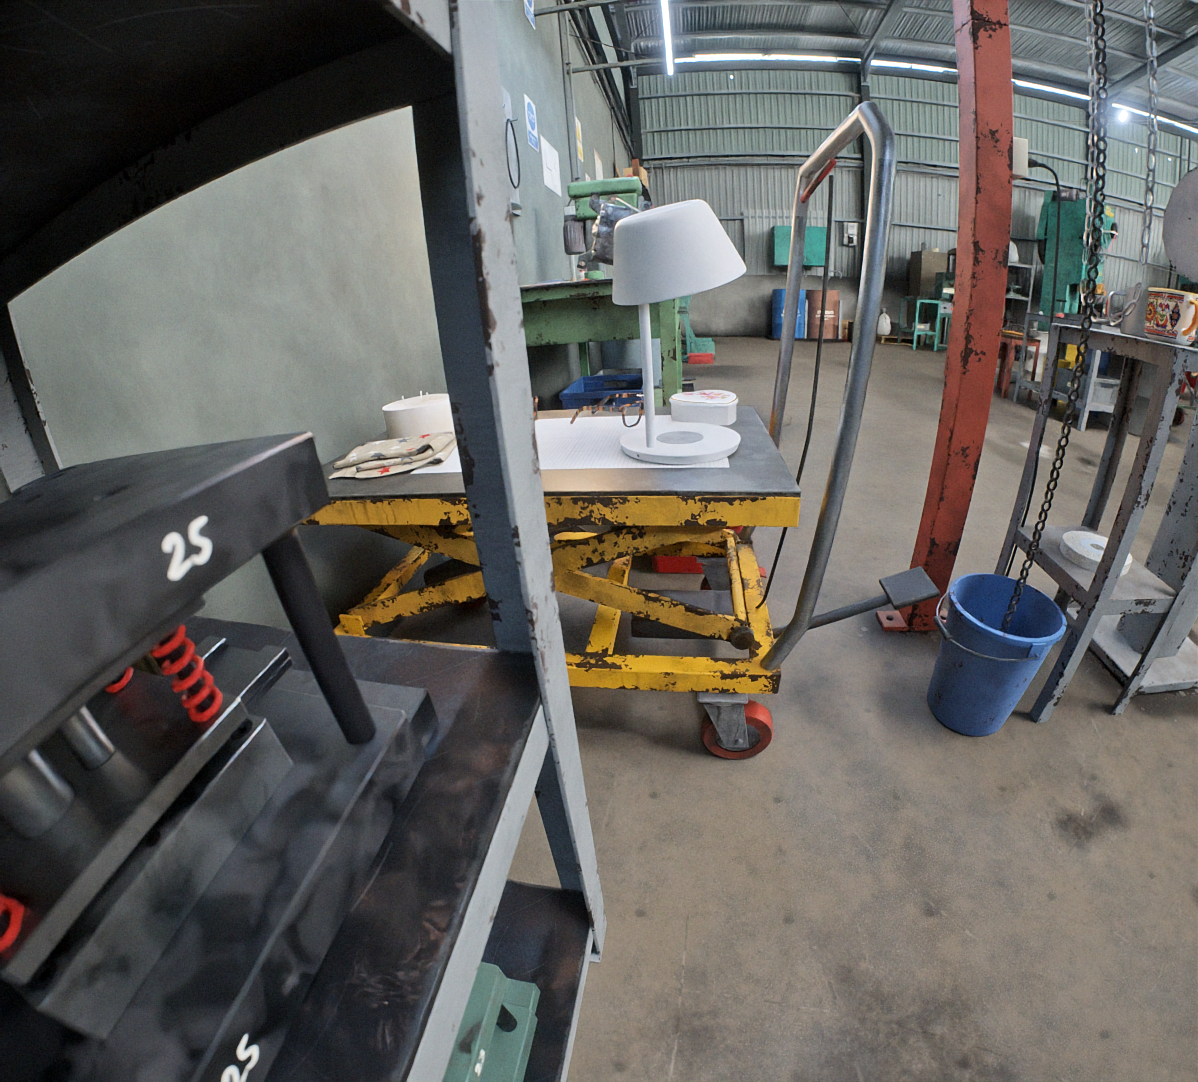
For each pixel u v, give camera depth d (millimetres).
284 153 744
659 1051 433
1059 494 1732
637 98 6964
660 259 580
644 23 5770
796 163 7123
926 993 434
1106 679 829
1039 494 1745
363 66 191
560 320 1572
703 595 1013
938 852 608
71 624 89
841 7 4794
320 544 983
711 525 631
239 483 146
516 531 261
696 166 7571
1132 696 713
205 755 170
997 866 560
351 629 905
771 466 676
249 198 691
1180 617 752
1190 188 487
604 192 2122
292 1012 137
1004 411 3109
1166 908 404
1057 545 820
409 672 342
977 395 828
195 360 646
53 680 83
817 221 7560
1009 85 552
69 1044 83
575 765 397
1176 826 501
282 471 167
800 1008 456
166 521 118
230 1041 106
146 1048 92
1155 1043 269
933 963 466
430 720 286
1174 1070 231
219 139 214
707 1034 445
